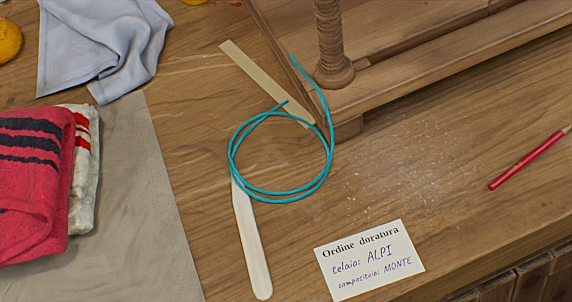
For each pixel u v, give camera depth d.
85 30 0.911
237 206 0.771
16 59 0.940
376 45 0.809
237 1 0.955
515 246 0.730
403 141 0.799
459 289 0.864
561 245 0.917
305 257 0.733
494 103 0.814
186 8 0.958
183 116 0.854
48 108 0.785
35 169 0.749
